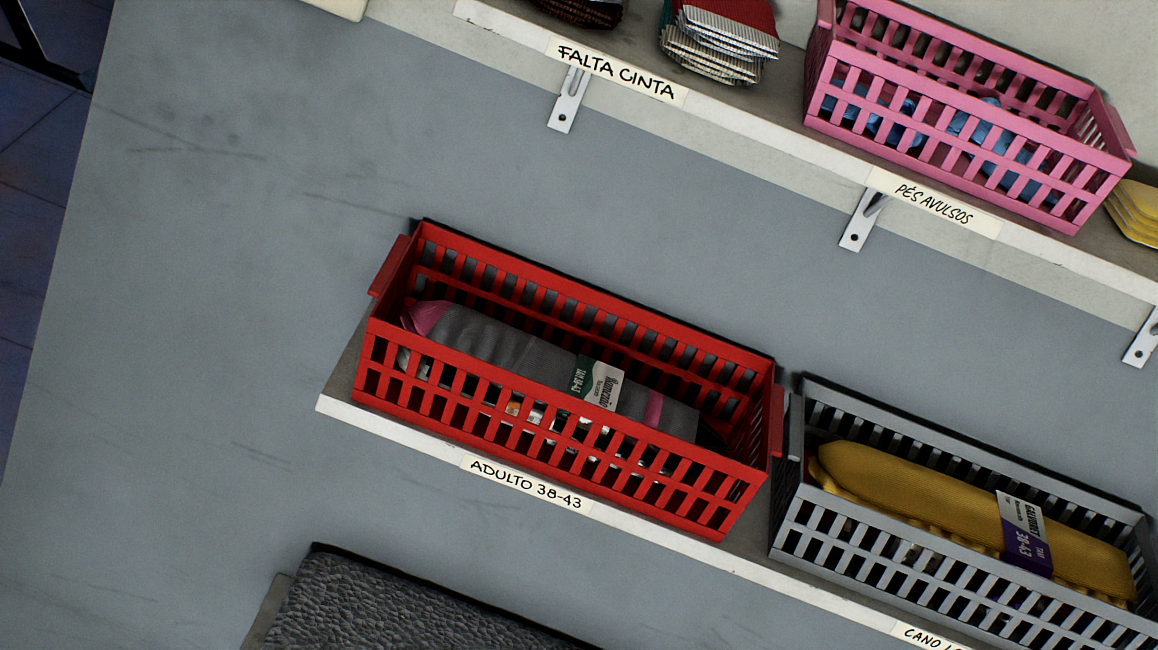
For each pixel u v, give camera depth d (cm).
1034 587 132.1
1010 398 145.7
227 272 149.3
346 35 137.0
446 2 134.6
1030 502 148.0
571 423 129.3
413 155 141.5
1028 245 117.2
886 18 130.9
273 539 163.2
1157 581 139.4
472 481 157.0
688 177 139.4
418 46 136.7
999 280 140.5
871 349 145.1
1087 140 125.0
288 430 156.8
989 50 128.4
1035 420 146.5
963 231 138.7
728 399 149.3
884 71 113.8
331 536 162.2
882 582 134.3
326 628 151.7
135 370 155.6
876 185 116.4
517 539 159.6
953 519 136.8
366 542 162.0
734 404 149.5
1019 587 132.4
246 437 157.7
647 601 161.3
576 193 141.4
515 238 144.1
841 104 115.8
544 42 114.3
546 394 128.0
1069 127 130.1
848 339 144.9
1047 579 131.6
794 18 131.8
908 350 144.7
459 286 145.1
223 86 140.6
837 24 128.7
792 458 133.0
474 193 142.5
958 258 139.9
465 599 163.9
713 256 142.6
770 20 122.9
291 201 145.1
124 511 163.8
